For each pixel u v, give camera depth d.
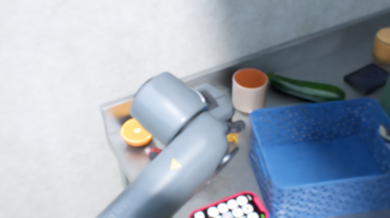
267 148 0.938
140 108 0.495
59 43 0.804
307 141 0.962
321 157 0.918
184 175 0.463
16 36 0.755
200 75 1.013
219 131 0.487
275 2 1.017
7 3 0.714
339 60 1.192
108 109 0.934
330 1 1.112
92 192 1.094
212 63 1.033
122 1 0.817
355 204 0.828
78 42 0.822
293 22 1.090
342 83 1.116
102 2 0.798
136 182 0.459
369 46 1.243
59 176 1.004
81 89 0.890
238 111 1.037
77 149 0.982
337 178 0.876
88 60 0.857
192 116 0.488
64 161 0.984
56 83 0.852
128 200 0.448
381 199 0.800
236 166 0.909
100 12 0.808
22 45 0.770
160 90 0.491
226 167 0.907
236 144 0.956
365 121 0.927
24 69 0.800
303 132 0.930
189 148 0.470
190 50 0.974
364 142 0.944
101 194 1.116
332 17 1.155
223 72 1.044
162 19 0.886
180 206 0.472
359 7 1.187
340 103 0.891
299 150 0.933
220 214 0.797
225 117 0.651
